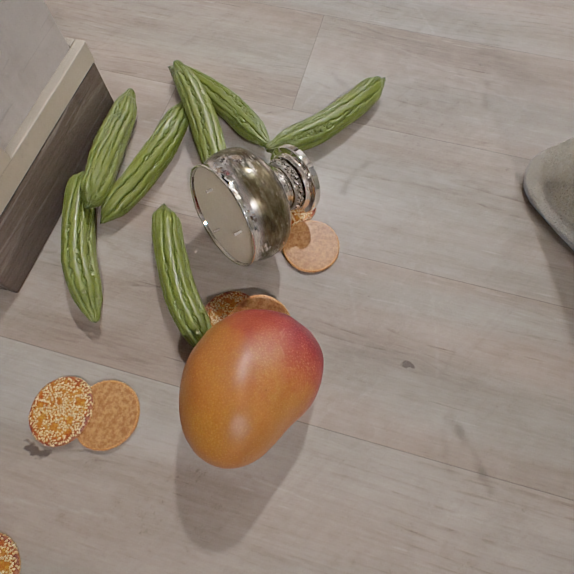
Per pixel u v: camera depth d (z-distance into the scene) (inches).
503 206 19.23
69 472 15.06
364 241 18.55
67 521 14.48
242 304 16.34
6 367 16.47
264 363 12.37
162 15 24.04
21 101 15.82
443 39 23.30
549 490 14.84
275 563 14.02
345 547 14.19
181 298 15.96
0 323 17.15
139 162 18.49
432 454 15.28
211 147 18.80
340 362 16.54
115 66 22.54
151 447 15.37
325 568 13.97
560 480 14.96
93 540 14.27
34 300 17.52
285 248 18.16
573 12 24.12
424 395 16.06
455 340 16.87
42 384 16.23
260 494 14.79
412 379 16.29
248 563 14.02
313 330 17.03
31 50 15.69
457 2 24.44
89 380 16.28
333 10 24.19
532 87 21.96
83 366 16.49
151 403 15.96
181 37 23.37
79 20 23.89
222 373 12.03
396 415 15.79
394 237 18.63
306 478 14.98
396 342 16.84
